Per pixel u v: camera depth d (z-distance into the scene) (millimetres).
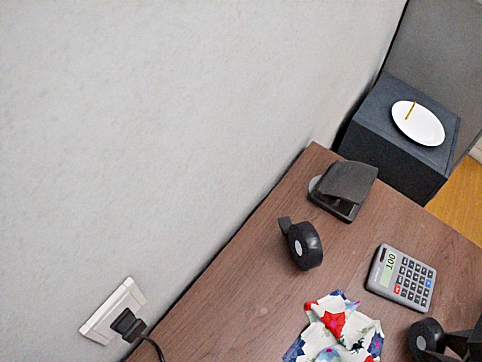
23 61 122
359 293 564
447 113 1183
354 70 836
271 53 347
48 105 150
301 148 765
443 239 640
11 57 115
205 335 505
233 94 327
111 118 200
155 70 210
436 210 1579
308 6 355
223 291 553
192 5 200
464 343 418
